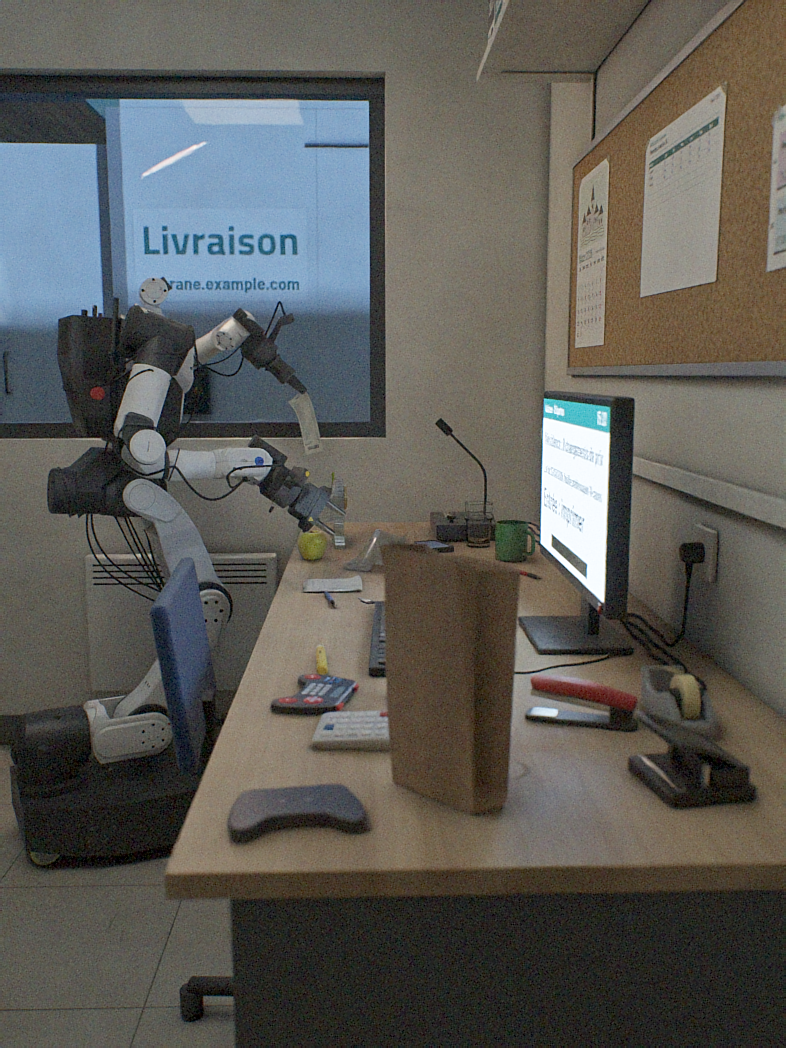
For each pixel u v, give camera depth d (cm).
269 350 271.3
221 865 91.7
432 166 292.5
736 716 131.3
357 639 169.6
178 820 240.5
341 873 90.8
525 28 204.0
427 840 96.6
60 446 301.8
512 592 102.3
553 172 287.0
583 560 156.6
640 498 198.7
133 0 282.9
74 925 212.2
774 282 130.7
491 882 91.5
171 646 143.2
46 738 238.4
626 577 141.9
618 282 210.3
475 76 289.0
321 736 120.7
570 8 192.8
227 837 97.3
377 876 91.0
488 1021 94.7
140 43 284.7
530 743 121.9
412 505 308.0
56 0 282.2
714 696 139.5
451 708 101.7
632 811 102.9
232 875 90.5
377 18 285.7
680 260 168.6
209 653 181.4
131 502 238.5
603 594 143.8
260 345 270.6
